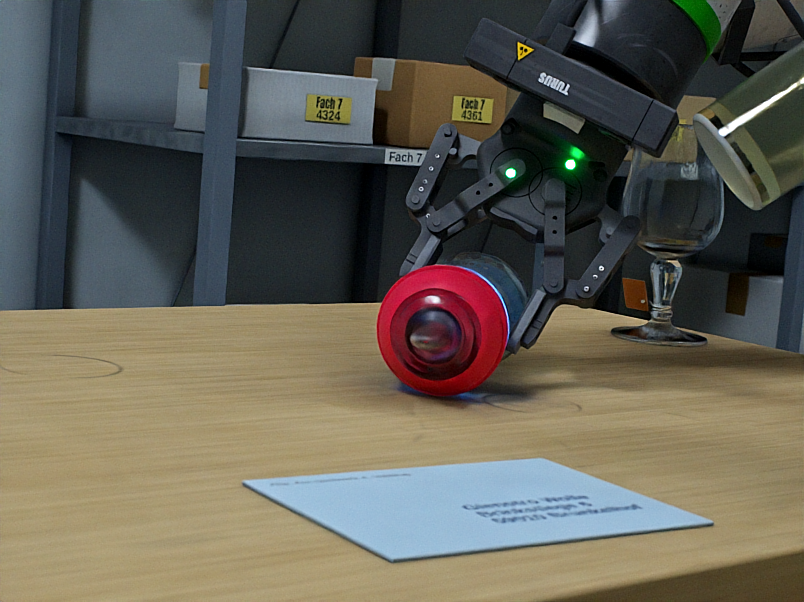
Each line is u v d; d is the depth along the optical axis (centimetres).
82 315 107.7
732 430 86.5
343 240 264.2
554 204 92.7
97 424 74.6
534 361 104.5
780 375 107.5
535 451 76.9
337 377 92.4
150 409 79.0
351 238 265.2
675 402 93.7
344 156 204.0
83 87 229.8
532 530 61.7
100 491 62.7
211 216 192.3
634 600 57.3
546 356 107.0
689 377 103.3
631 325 126.8
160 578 52.4
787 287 270.1
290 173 255.3
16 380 83.5
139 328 104.2
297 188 256.6
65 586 50.8
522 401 89.8
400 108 214.6
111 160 234.5
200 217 194.2
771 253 293.6
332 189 261.2
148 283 241.6
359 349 103.3
